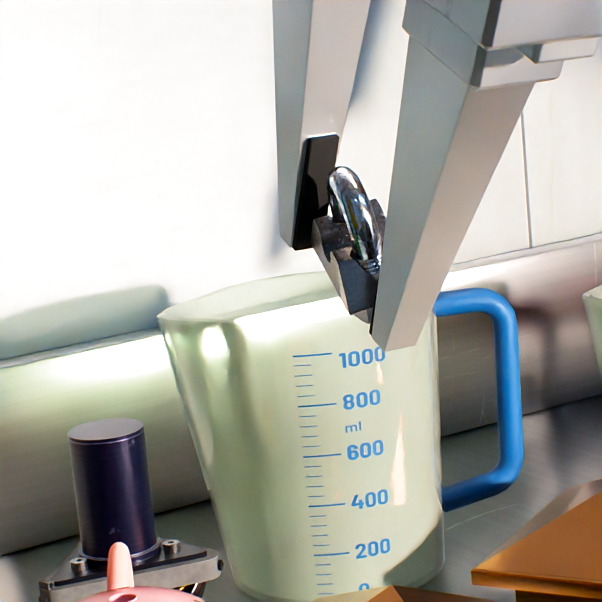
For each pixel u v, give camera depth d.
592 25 0.341
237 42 0.992
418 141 0.384
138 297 0.981
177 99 0.978
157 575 0.738
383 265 0.410
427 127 0.379
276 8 0.430
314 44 0.420
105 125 0.957
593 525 0.781
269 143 1.011
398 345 0.420
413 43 0.377
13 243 0.939
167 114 0.976
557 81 1.112
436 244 0.397
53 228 0.949
